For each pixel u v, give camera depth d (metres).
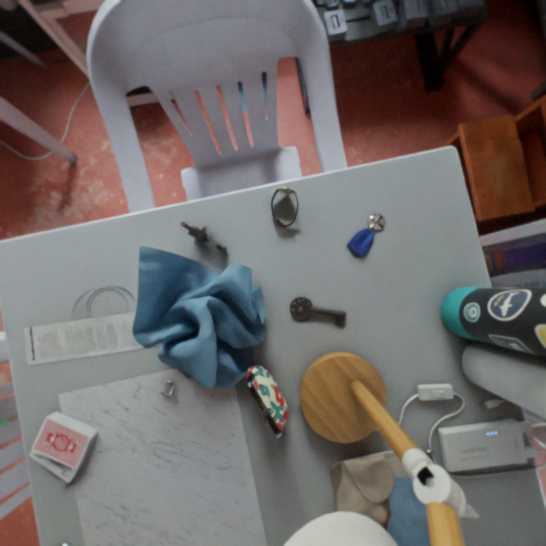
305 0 0.448
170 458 0.423
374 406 0.316
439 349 0.433
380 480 0.416
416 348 0.433
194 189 0.761
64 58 1.203
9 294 0.436
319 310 0.424
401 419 0.423
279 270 0.439
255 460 0.424
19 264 0.438
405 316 0.436
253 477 0.422
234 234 0.441
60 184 1.176
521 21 1.216
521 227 0.429
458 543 0.159
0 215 1.168
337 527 0.176
